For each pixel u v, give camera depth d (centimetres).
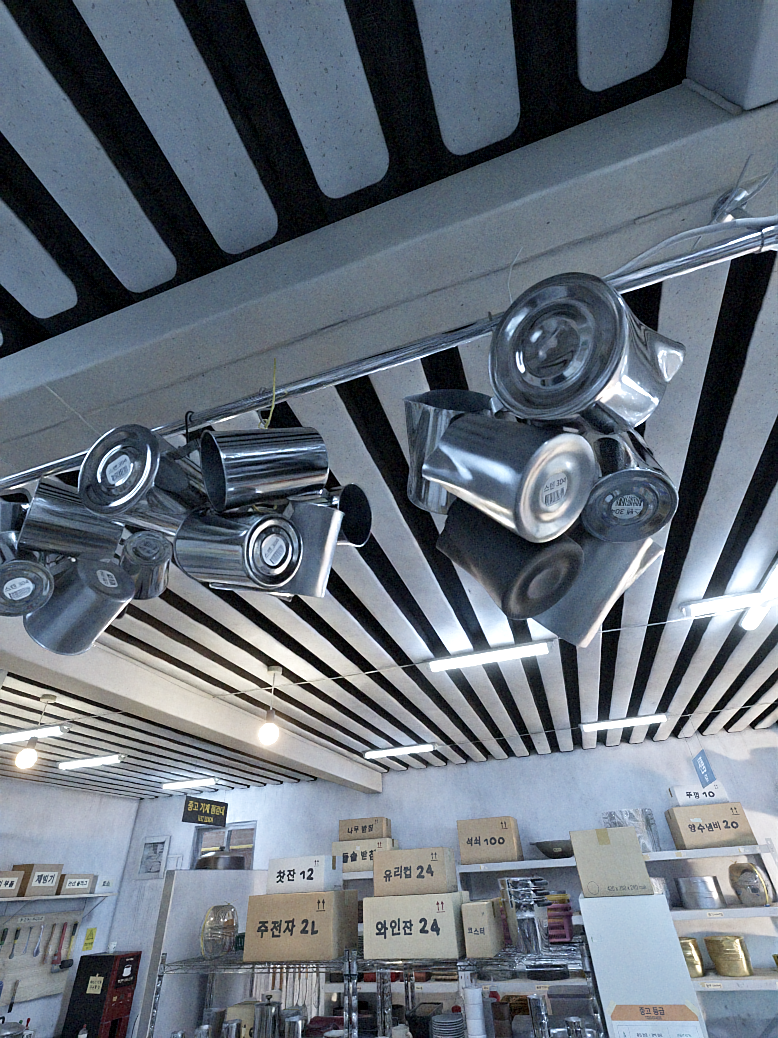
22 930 398.6
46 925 416.9
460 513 46.9
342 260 68.1
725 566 183.5
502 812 422.0
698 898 325.4
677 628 218.1
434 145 73.6
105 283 88.7
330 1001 371.1
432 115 69.3
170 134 67.7
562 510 38.9
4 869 398.5
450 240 64.6
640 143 59.4
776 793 370.4
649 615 217.4
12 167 73.9
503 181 65.8
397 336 75.7
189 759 386.1
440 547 49.5
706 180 60.3
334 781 400.7
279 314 71.9
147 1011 229.7
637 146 59.3
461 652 228.9
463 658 228.8
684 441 121.8
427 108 69.7
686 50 66.7
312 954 221.4
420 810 443.7
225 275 79.5
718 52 56.8
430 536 159.1
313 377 69.5
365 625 205.7
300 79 63.7
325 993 367.4
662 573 186.7
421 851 233.7
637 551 46.6
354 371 68.2
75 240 82.6
